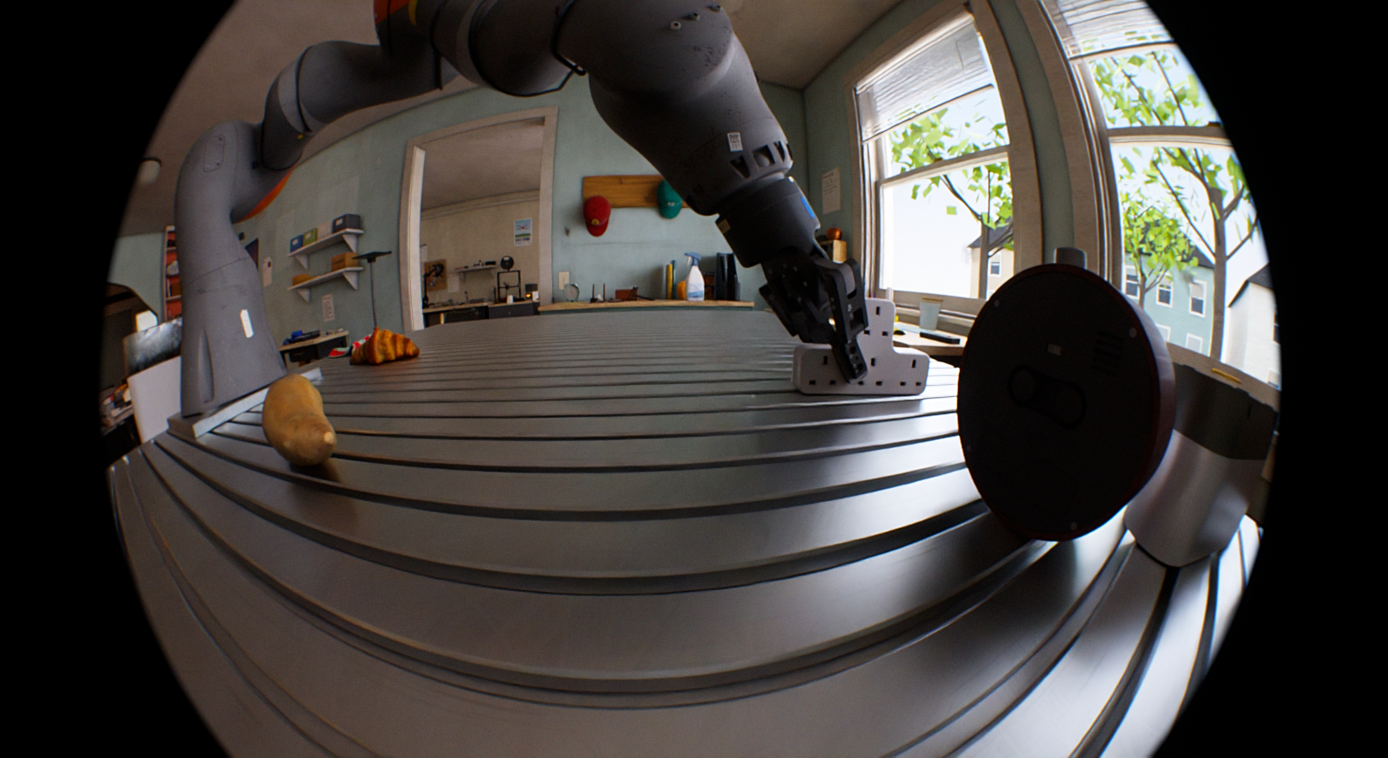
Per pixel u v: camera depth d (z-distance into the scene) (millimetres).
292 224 1315
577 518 131
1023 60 346
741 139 186
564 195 1844
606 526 119
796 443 189
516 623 72
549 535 111
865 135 1359
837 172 1672
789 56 1413
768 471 160
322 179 1305
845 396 271
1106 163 270
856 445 184
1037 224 576
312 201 1333
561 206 1862
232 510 52
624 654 68
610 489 144
